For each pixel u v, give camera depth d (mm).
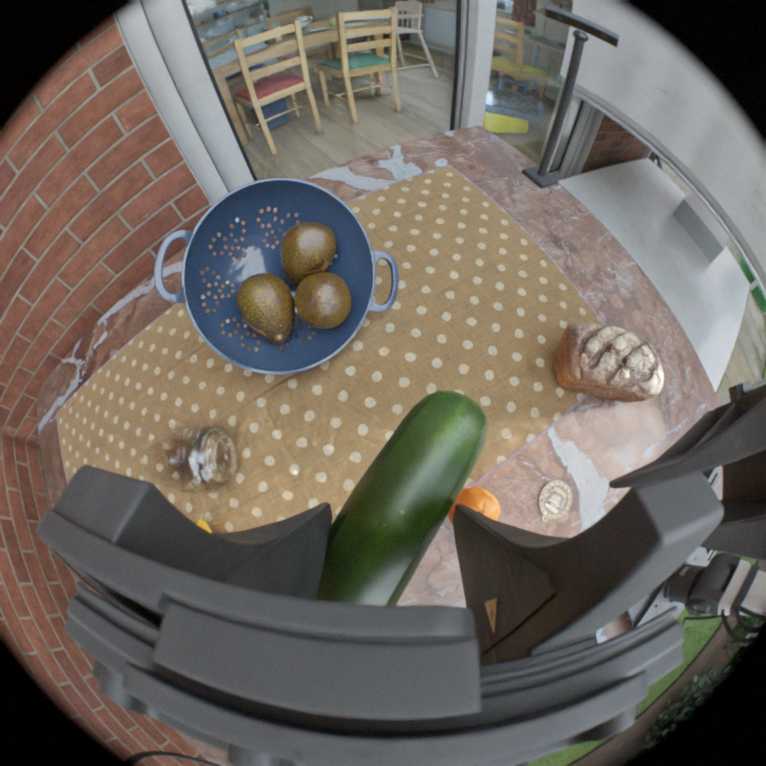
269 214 391
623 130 1047
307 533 103
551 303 451
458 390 422
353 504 130
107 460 422
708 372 855
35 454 686
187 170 505
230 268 405
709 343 890
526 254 479
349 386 433
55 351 578
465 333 444
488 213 509
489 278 468
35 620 255
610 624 298
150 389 453
